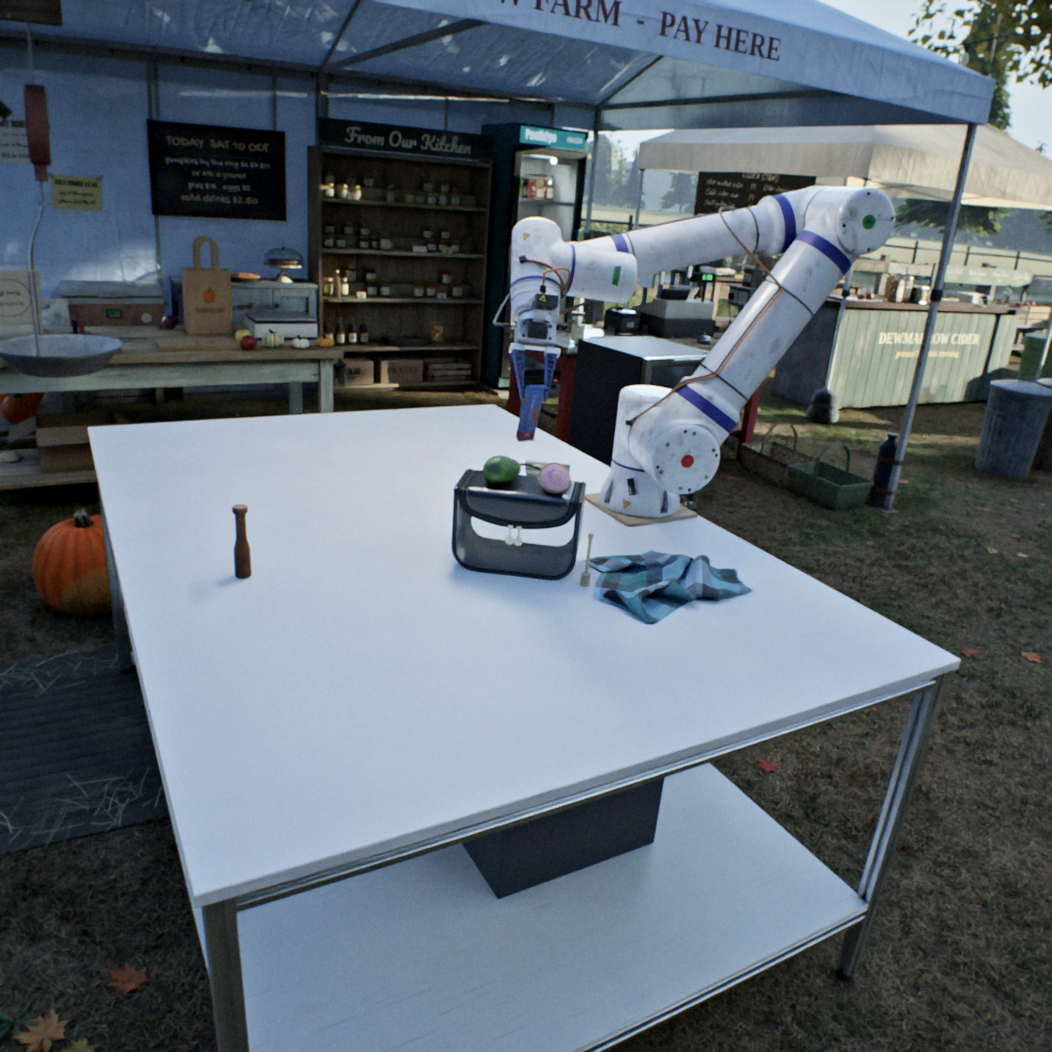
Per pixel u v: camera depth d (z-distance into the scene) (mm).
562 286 1658
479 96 6421
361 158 6115
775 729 1314
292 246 6165
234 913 927
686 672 1399
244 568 1576
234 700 1219
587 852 1731
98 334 3884
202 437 2386
